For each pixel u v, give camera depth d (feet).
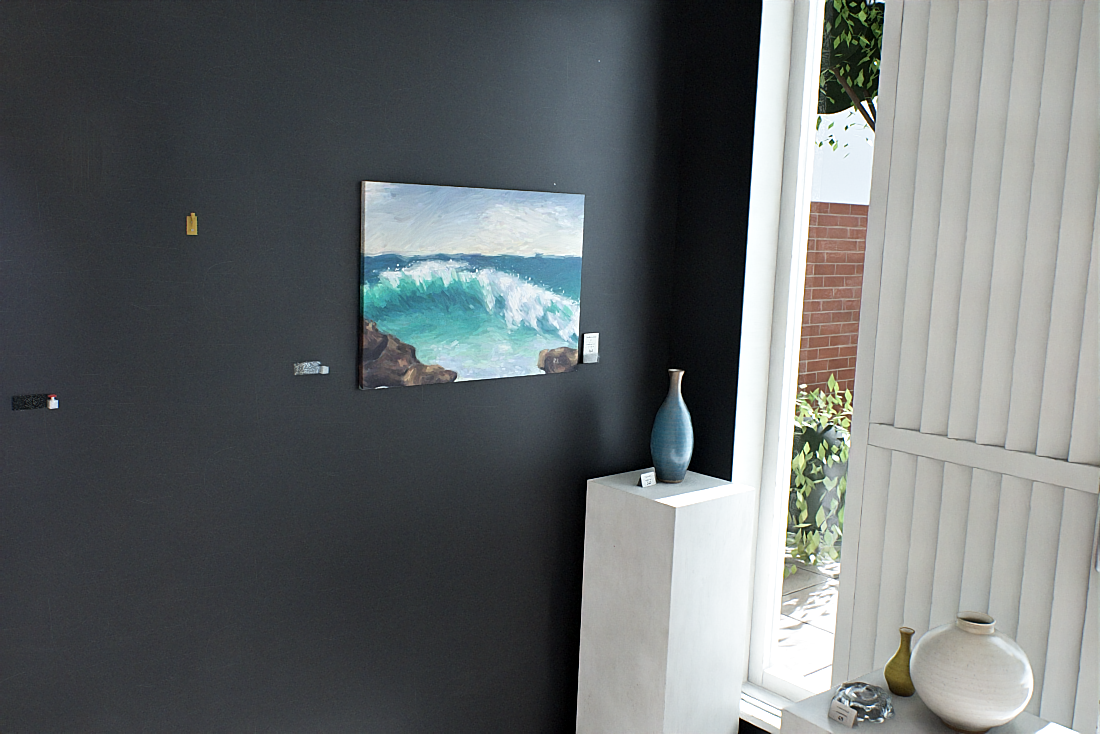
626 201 10.043
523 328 9.334
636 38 9.849
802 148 9.926
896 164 8.705
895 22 8.627
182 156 7.224
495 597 9.621
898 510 8.908
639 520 9.370
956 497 8.506
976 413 8.366
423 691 9.217
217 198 7.424
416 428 8.799
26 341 6.729
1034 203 7.852
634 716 9.578
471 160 8.805
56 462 6.948
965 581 8.458
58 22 6.605
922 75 8.537
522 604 9.851
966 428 8.414
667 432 9.704
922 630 8.832
